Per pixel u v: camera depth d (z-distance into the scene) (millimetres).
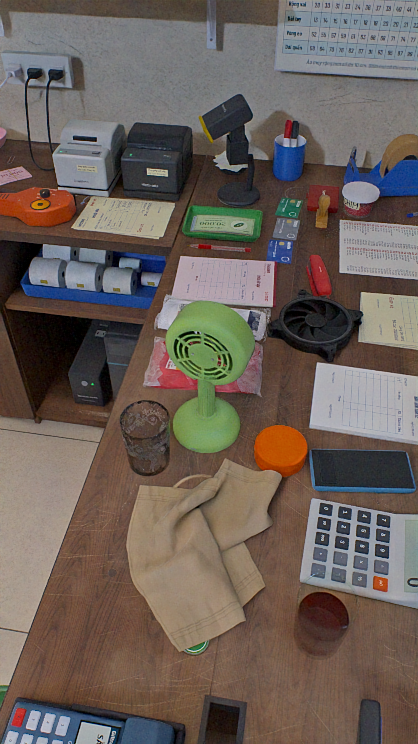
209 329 825
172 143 1458
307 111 1580
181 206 1479
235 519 862
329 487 903
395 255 1336
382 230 1405
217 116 1344
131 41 1531
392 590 788
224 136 1665
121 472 933
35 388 1881
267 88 1557
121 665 736
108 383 1933
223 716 1164
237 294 1230
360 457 941
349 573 805
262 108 1594
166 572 792
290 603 790
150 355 1114
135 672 731
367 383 1053
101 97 1645
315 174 1593
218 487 875
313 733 686
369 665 737
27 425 1965
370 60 1430
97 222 1425
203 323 825
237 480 920
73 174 1474
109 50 1555
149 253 1378
